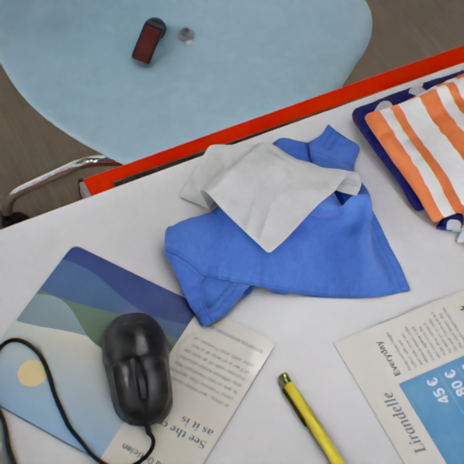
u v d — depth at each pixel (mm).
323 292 1071
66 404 990
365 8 1642
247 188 1099
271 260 1075
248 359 1025
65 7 1596
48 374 1003
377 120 1152
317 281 1076
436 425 996
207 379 1012
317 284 1075
